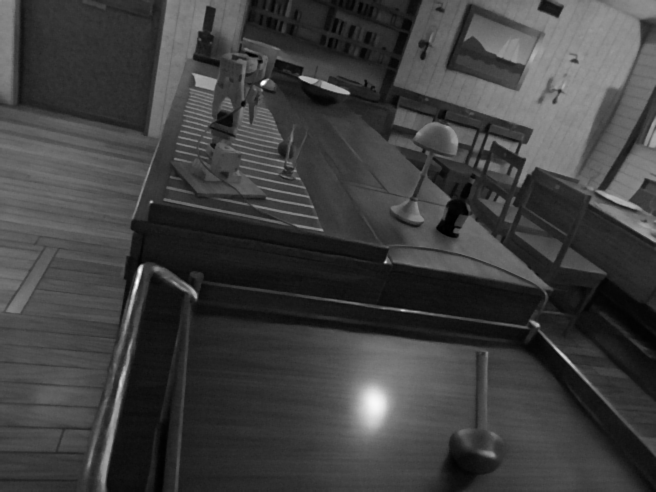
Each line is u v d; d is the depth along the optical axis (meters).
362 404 0.640
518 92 4.435
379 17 3.698
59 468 1.271
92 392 1.519
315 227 0.968
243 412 0.566
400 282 0.968
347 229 1.020
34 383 1.484
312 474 0.518
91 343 1.704
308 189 1.179
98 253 2.216
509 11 4.061
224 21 3.643
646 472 0.686
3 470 1.223
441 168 4.227
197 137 1.276
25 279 1.901
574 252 2.935
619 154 4.557
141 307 0.561
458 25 4.027
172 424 0.480
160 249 0.814
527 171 4.873
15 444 1.293
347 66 3.982
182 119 1.401
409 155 4.095
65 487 1.233
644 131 4.267
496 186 3.186
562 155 4.870
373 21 3.670
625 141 4.570
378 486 0.530
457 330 0.881
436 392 0.712
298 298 0.770
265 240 0.843
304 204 1.067
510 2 4.027
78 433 1.378
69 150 3.180
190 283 0.709
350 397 0.646
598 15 4.243
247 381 0.614
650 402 2.537
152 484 0.730
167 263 0.829
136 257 0.814
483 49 4.151
